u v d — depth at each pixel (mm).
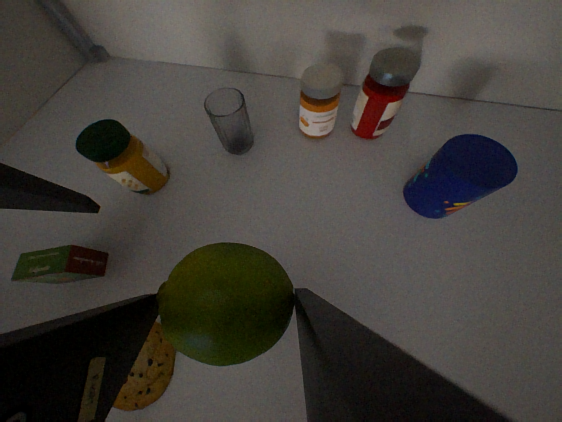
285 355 263
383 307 276
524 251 292
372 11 338
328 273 299
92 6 467
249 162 391
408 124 400
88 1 459
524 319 259
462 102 412
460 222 315
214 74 509
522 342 250
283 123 425
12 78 454
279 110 441
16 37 446
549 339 249
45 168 424
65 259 273
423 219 321
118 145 282
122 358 82
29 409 51
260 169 383
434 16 322
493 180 233
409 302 277
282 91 465
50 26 491
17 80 462
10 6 429
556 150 353
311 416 60
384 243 311
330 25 371
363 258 304
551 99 375
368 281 291
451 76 387
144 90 504
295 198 353
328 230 325
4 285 329
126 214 365
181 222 350
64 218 371
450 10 312
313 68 326
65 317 69
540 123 378
